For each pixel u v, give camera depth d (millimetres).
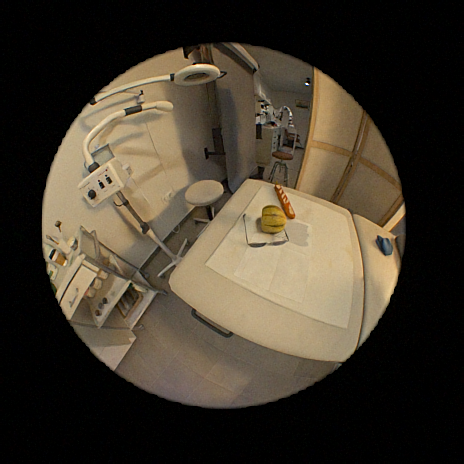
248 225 408
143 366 385
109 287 478
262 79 1594
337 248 289
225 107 900
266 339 180
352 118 217
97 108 214
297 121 3017
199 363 476
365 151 291
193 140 1068
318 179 585
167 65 325
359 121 204
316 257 289
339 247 289
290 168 2273
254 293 261
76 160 274
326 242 313
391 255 173
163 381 320
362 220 336
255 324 208
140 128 560
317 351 121
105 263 506
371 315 105
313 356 118
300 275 266
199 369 439
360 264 226
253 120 1593
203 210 1558
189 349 556
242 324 213
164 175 960
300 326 180
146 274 961
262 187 561
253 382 335
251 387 304
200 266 329
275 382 299
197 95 769
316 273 258
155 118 609
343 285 208
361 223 328
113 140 439
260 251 336
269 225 323
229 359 495
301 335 164
